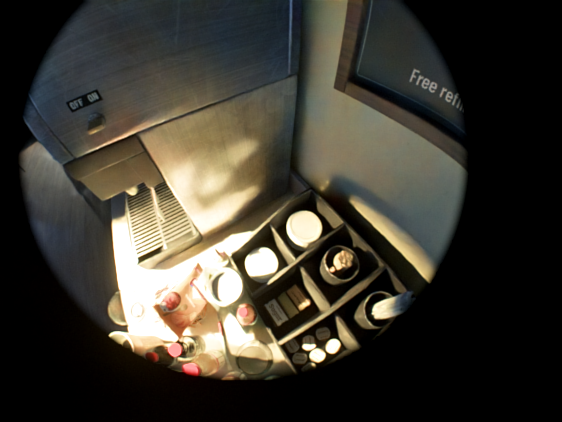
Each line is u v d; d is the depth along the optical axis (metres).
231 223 0.703
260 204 0.721
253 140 0.489
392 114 0.310
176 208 0.721
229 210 0.640
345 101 0.415
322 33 0.387
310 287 0.469
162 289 0.520
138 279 0.610
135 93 0.292
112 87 0.270
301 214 0.562
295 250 0.564
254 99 0.412
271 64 0.379
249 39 0.327
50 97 0.231
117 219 0.783
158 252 0.665
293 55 0.390
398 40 0.260
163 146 0.375
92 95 0.261
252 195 0.653
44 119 0.242
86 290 1.342
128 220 0.708
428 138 0.268
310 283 0.455
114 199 0.859
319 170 0.615
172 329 0.410
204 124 0.390
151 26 0.247
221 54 0.321
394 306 0.277
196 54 0.301
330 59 0.401
